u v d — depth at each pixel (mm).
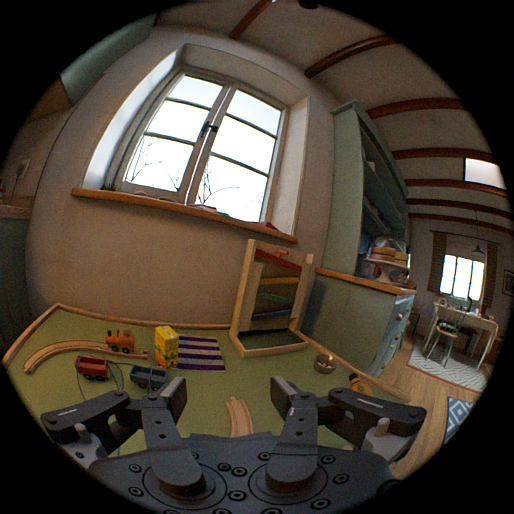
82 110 186
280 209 845
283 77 569
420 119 448
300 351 549
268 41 366
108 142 366
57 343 173
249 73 564
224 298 635
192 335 524
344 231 756
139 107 436
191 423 192
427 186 1151
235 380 353
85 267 369
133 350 318
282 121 849
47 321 204
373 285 546
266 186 920
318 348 566
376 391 290
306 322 855
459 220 1126
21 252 156
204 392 287
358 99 711
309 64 534
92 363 196
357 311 606
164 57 254
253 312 597
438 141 478
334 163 822
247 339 573
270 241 693
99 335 320
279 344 572
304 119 715
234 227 609
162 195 646
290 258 629
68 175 266
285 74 569
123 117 363
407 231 2248
